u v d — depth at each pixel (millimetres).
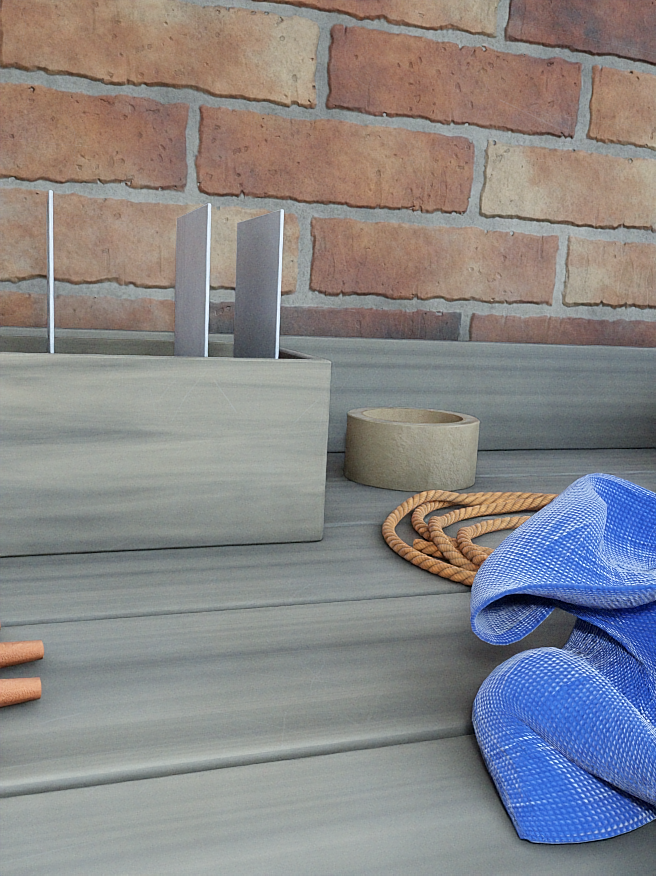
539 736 229
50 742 250
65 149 646
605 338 832
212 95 674
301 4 683
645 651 258
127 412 421
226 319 709
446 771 245
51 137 642
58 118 641
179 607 362
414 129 732
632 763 207
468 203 760
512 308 793
